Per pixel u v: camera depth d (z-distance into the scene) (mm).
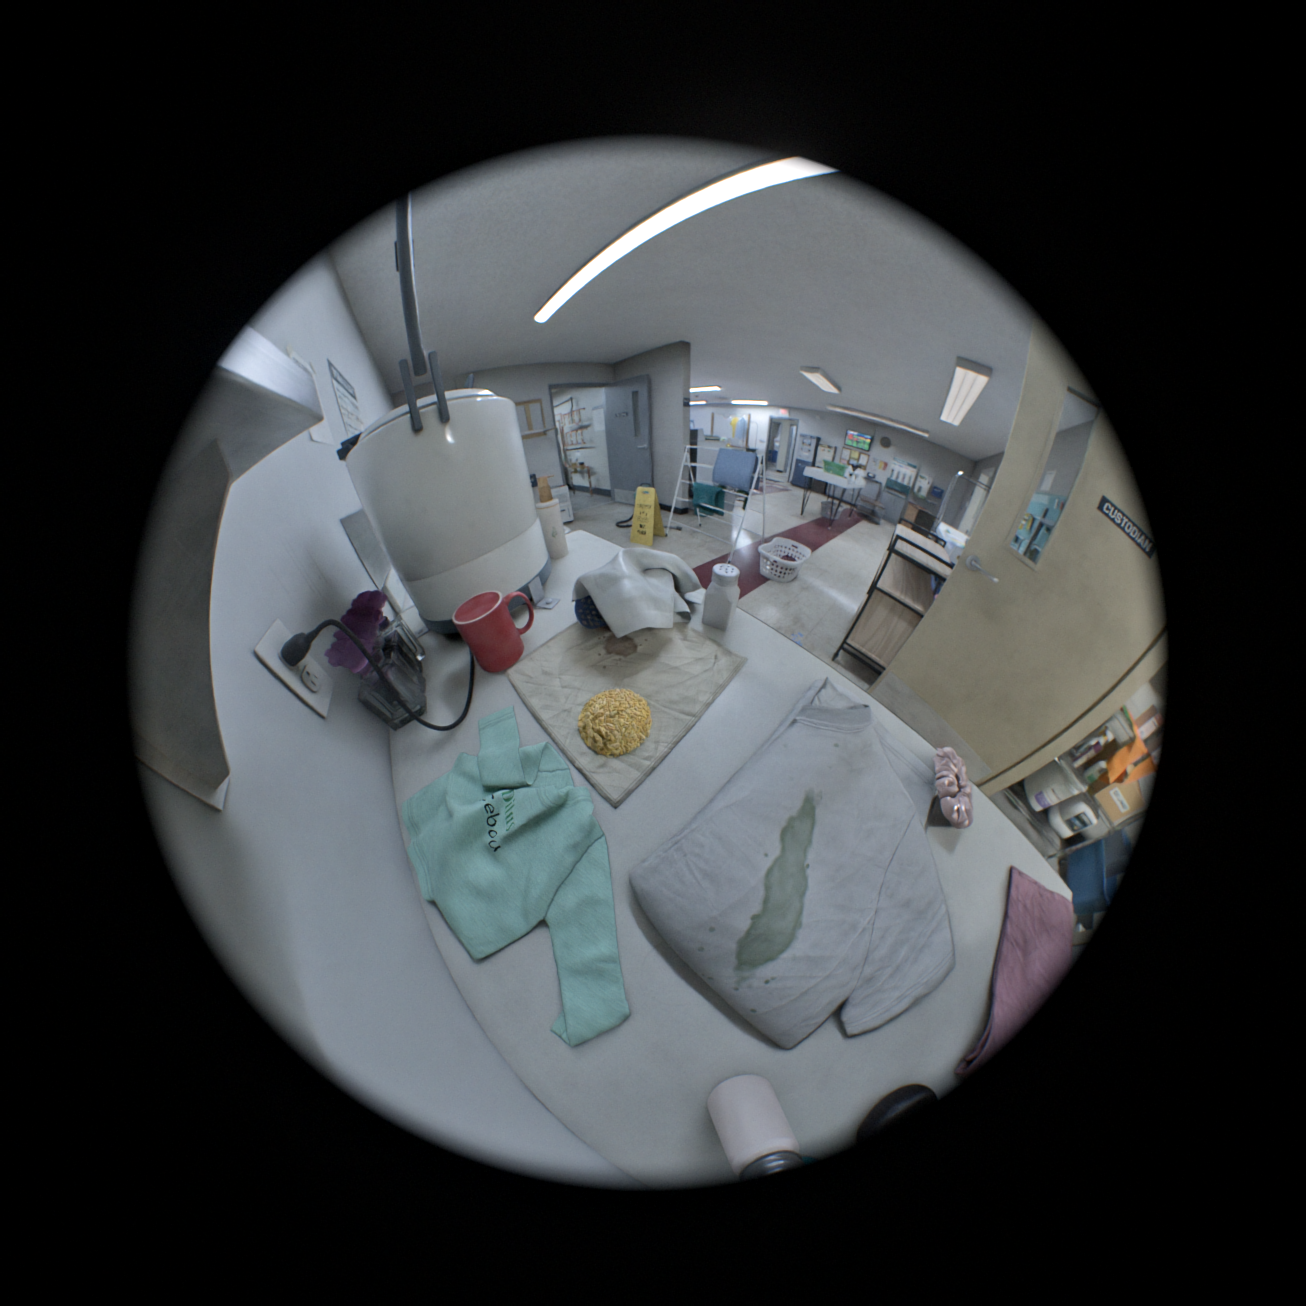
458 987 98
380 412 752
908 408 1811
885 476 4254
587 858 202
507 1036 73
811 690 304
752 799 189
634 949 147
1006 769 545
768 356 1880
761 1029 77
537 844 205
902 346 629
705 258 437
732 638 397
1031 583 333
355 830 135
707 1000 110
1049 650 305
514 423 295
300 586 166
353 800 155
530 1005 101
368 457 168
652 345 1917
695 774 260
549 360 2032
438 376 145
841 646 1416
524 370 2011
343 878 89
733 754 272
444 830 171
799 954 104
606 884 185
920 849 151
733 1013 97
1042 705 351
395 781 239
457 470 248
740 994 98
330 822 111
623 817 232
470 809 194
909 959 80
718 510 2363
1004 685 532
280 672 110
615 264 507
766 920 125
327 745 153
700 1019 97
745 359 2147
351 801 151
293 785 89
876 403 2278
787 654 370
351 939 56
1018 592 397
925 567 801
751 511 3800
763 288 627
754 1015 85
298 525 162
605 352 2063
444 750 277
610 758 274
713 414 6491
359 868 112
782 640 391
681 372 2071
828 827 182
